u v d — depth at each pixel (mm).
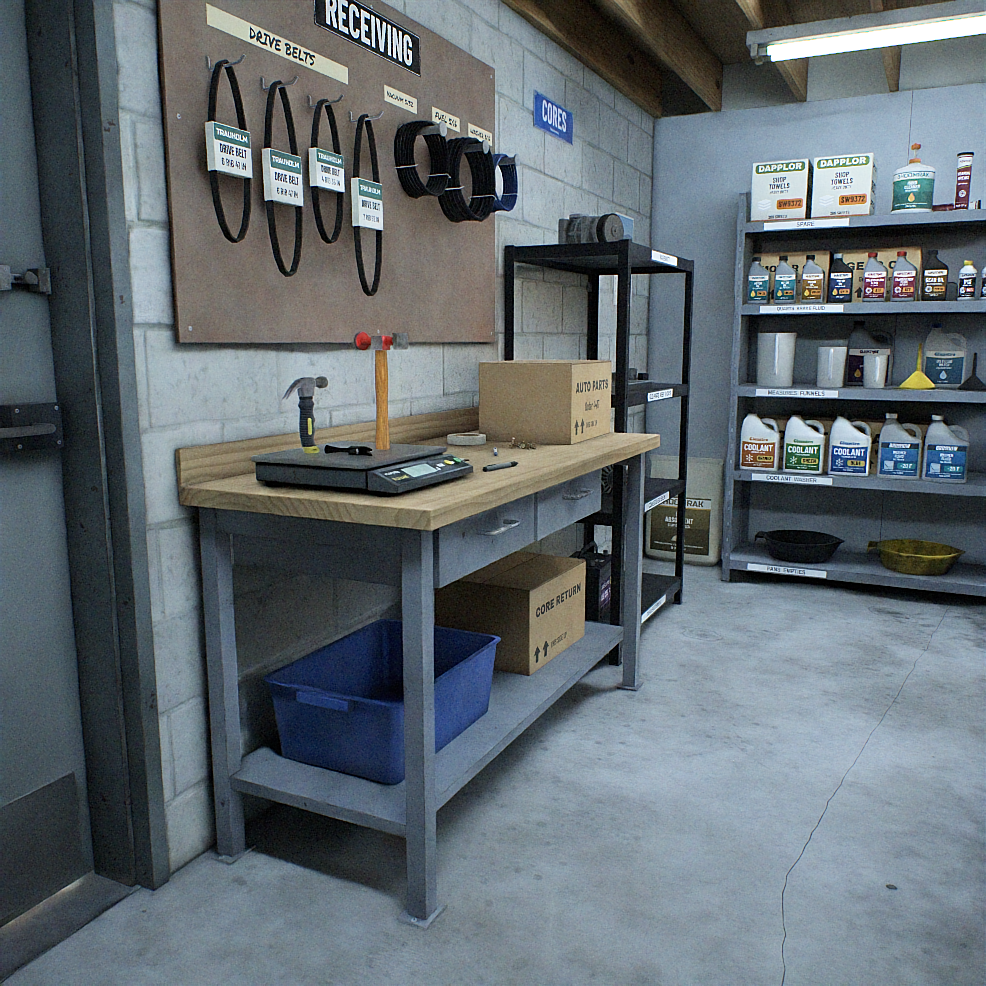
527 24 3271
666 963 1713
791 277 4120
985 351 4180
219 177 1933
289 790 1966
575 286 3885
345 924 1829
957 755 2572
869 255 3971
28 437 1734
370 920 1841
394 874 2000
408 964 1711
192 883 1967
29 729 1824
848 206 3965
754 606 4015
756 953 1741
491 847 2106
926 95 4132
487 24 3006
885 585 4112
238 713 2039
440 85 2718
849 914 1859
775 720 2809
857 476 4130
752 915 1856
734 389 4280
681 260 3648
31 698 1823
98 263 1731
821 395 4112
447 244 2826
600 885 1959
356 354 2471
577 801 2316
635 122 4429
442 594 2735
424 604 1731
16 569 1772
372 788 1974
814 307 4070
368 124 2324
